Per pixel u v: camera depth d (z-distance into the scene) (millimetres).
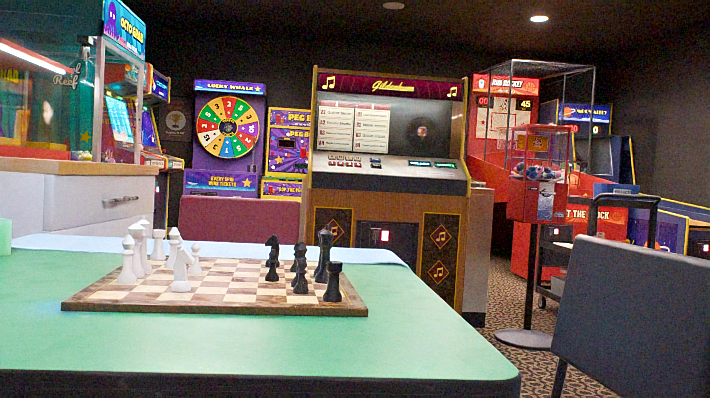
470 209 3452
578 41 6669
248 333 642
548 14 5692
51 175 1467
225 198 1845
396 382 525
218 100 6931
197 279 874
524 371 2718
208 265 1005
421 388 528
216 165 7068
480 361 590
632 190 3476
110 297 726
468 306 3478
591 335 1054
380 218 2758
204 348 580
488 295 4510
